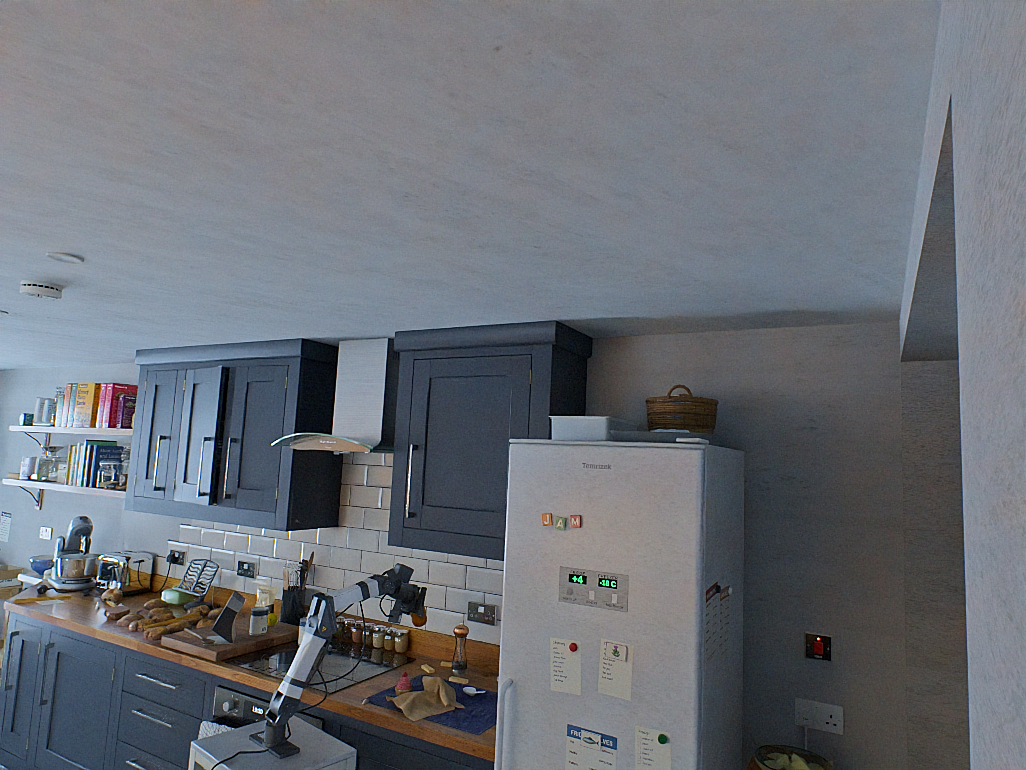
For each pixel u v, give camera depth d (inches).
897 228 53.31
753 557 90.16
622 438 78.68
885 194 46.99
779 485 89.64
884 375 85.07
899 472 82.96
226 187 51.27
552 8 29.28
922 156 40.16
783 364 91.26
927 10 28.32
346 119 39.91
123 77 36.44
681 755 65.54
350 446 107.07
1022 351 13.37
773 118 37.56
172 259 72.03
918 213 44.61
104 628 120.35
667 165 44.04
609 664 70.20
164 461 135.39
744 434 92.68
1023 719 13.79
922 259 44.16
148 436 139.11
